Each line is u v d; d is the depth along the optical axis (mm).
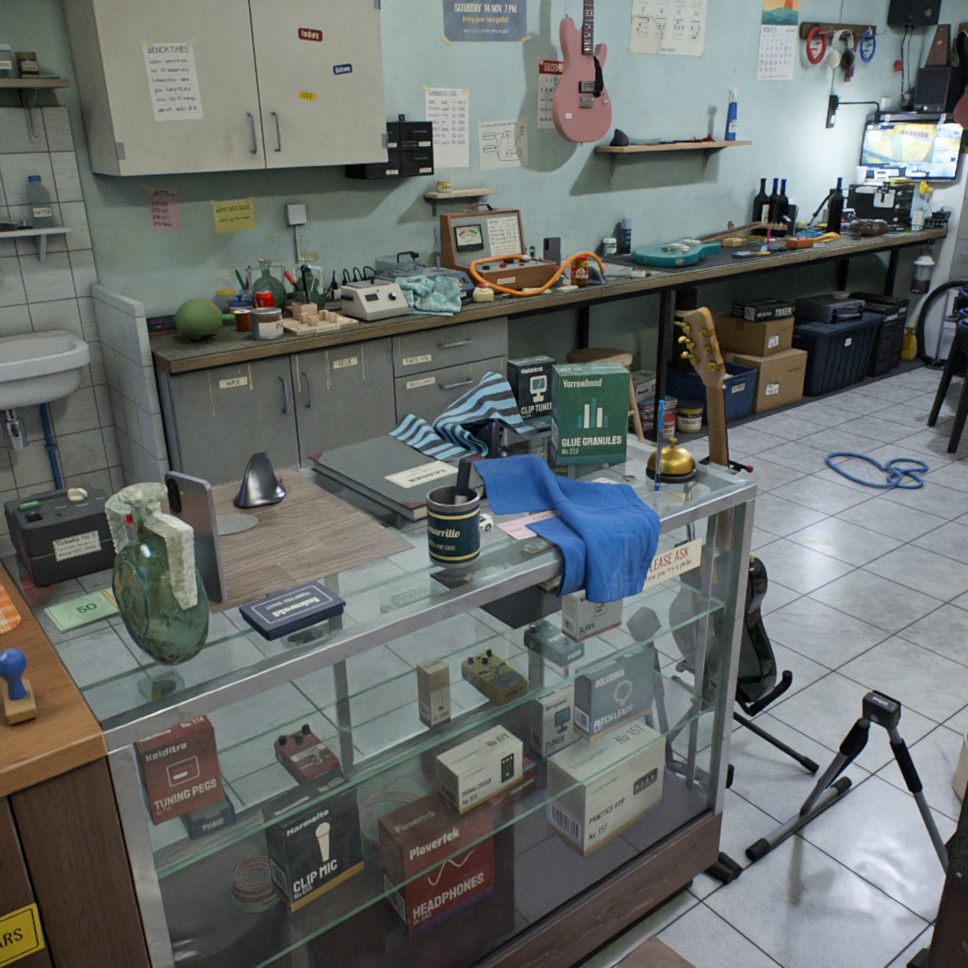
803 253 4396
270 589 1174
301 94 2991
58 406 3113
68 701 958
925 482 3798
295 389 3007
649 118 4350
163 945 1048
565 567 1262
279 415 3000
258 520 1374
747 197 4943
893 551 3221
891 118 5306
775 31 4690
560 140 4071
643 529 1339
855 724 1723
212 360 2765
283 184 3366
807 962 1688
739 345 4729
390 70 3487
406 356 3232
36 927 943
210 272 3299
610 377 1512
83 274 3038
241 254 3348
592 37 3834
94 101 2765
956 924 1220
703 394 4489
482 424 1665
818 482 3820
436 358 3313
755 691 2075
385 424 3264
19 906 925
